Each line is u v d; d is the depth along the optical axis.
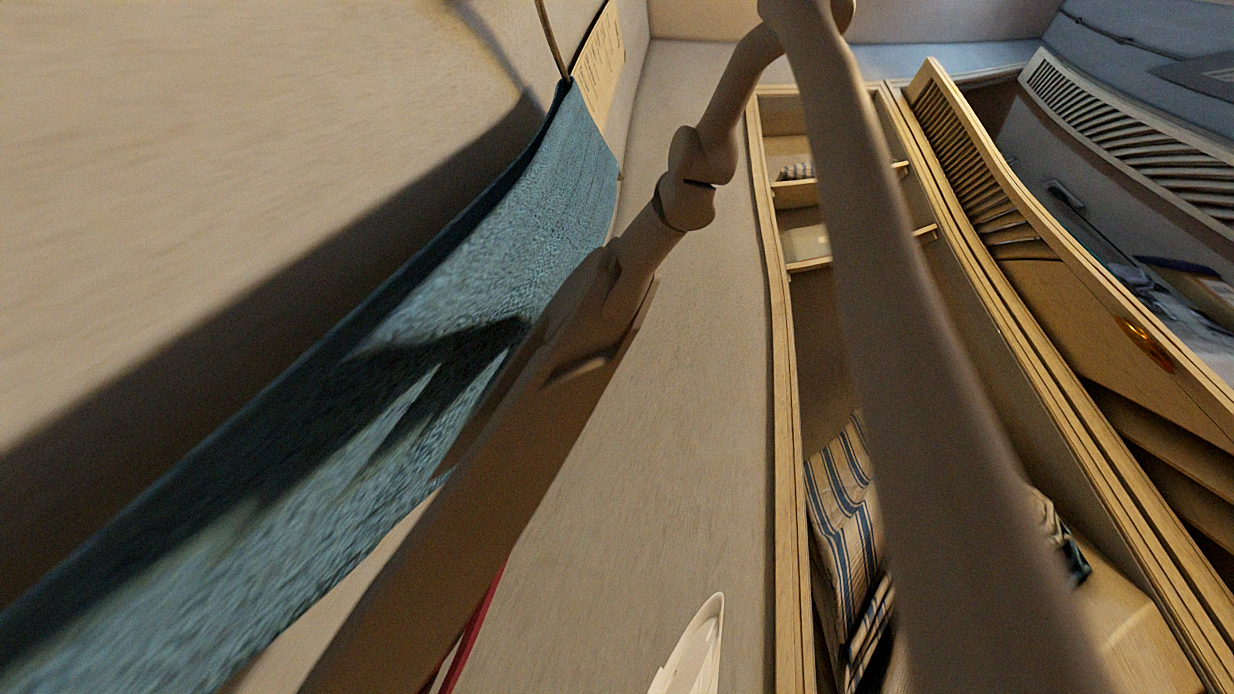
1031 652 0.061
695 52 1.552
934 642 0.063
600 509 0.485
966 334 0.756
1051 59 1.635
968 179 0.966
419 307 0.213
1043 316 0.713
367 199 0.252
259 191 0.222
